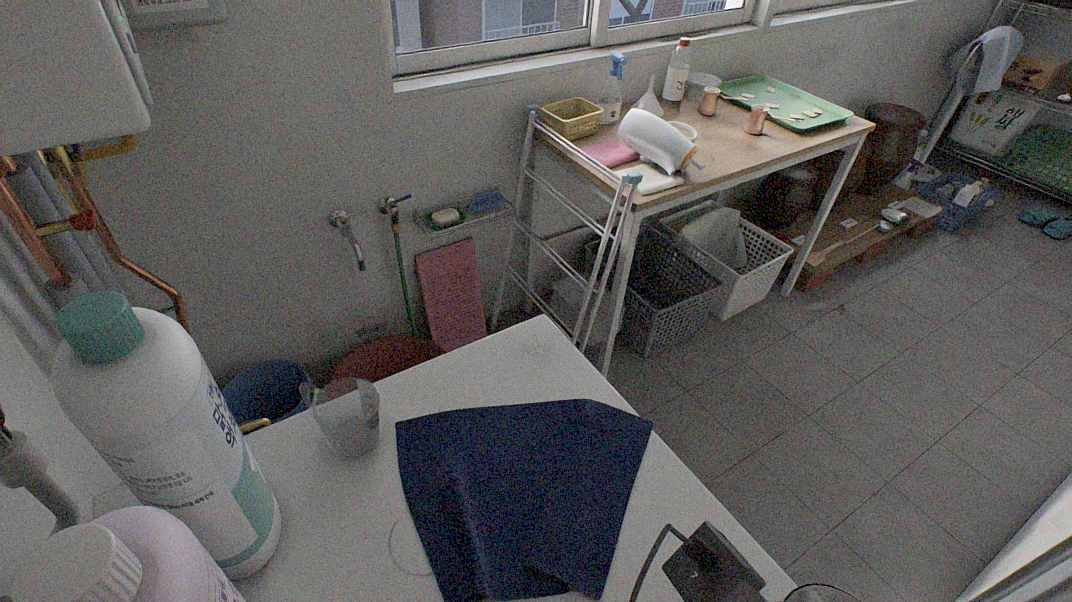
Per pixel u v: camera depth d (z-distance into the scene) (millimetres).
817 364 2119
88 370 357
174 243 1389
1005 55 2807
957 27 2946
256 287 1587
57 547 251
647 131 1517
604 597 516
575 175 1644
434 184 1712
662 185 1484
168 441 371
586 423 649
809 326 2280
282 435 632
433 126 1591
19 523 546
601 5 1729
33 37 540
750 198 2821
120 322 353
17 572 242
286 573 520
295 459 610
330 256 1661
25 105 567
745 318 2299
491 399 685
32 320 763
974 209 2879
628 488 600
